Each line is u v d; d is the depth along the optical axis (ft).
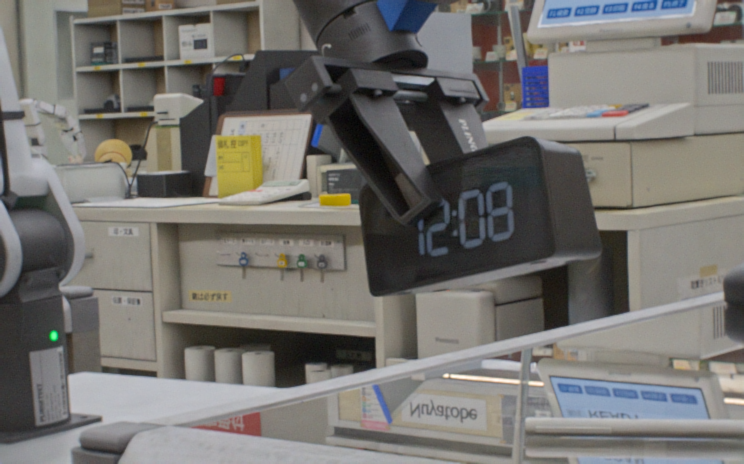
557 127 8.963
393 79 3.133
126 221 10.956
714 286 9.098
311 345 11.959
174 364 10.928
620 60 9.499
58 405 3.706
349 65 3.096
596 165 8.787
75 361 5.656
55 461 3.383
